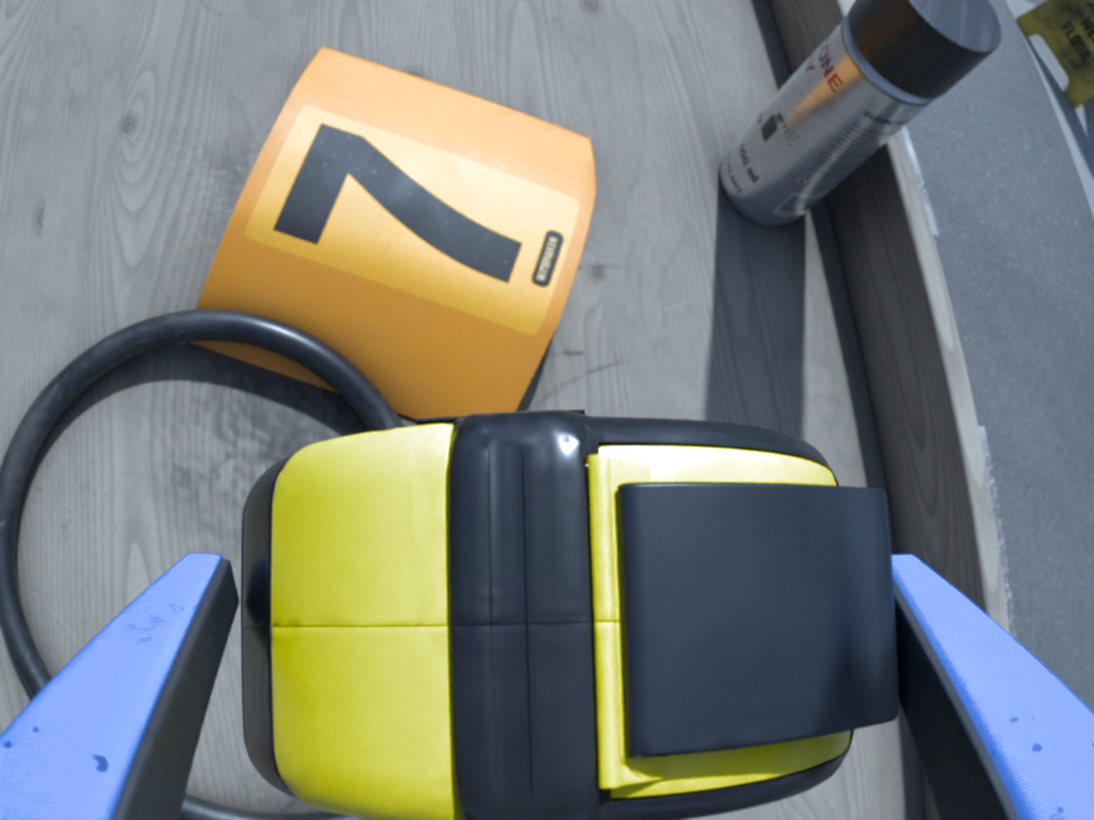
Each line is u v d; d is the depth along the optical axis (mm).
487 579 78
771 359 545
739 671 77
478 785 74
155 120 480
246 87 500
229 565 96
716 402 527
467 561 79
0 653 387
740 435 90
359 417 471
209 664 87
